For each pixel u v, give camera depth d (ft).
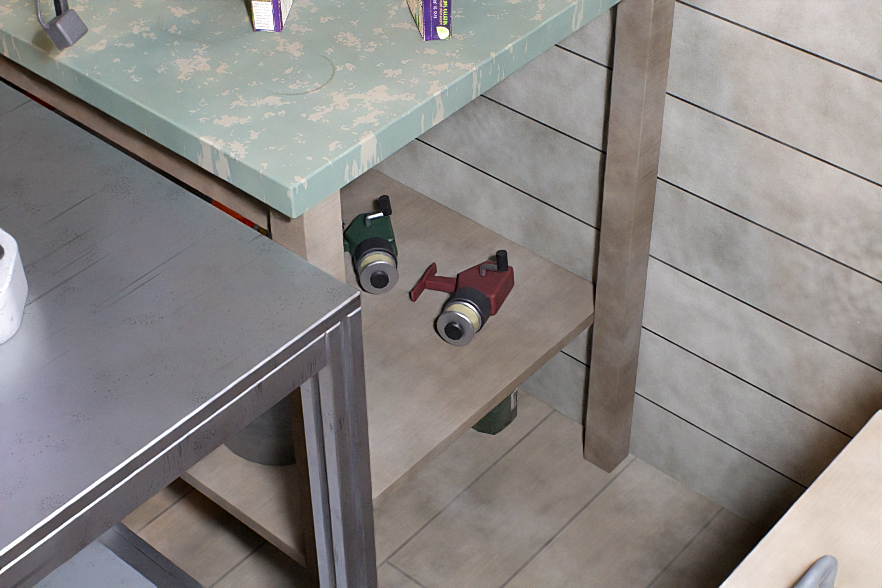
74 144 4.484
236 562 6.415
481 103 6.315
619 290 6.088
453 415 5.827
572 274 6.445
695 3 5.290
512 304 6.305
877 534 3.316
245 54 4.543
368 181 6.952
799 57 5.112
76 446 3.568
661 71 5.471
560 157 6.161
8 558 3.357
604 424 6.608
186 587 5.704
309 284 3.997
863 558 3.267
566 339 6.178
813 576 3.089
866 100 5.019
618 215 5.866
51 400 3.683
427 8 4.506
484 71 4.519
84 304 3.946
